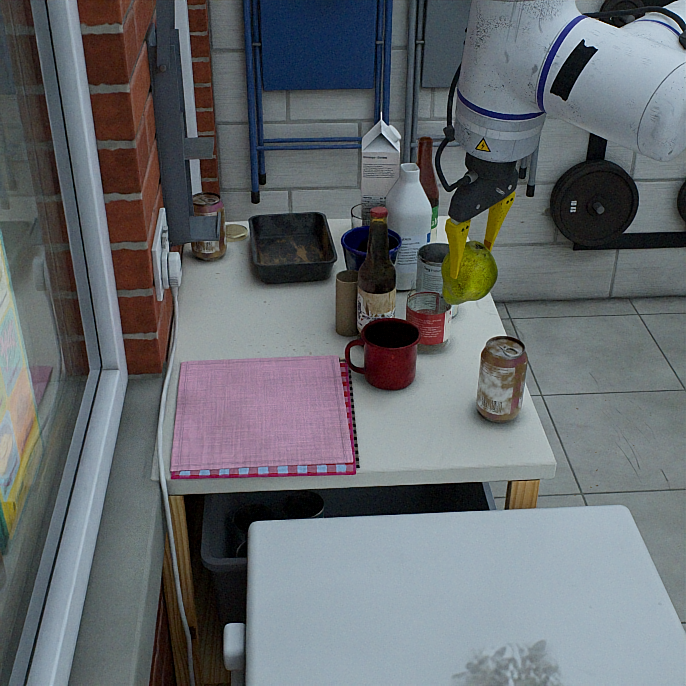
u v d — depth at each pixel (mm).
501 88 999
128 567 1177
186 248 1866
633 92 909
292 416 1418
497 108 1014
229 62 2956
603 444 2811
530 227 3328
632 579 1230
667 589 2349
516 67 971
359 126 3095
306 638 1149
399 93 3044
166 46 1450
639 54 915
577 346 3243
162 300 1564
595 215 3226
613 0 2878
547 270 3424
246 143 3097
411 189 1648
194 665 1510
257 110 3005
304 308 1682
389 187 1825
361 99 3046
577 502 2605
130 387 1487
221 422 1405
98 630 1096
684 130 929
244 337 1604
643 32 950
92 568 1175
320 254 1843
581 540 1287
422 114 3086
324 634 1154
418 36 2905
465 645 1142
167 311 1607
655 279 3475
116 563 1182
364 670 1111
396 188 1667
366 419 1421
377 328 1503
